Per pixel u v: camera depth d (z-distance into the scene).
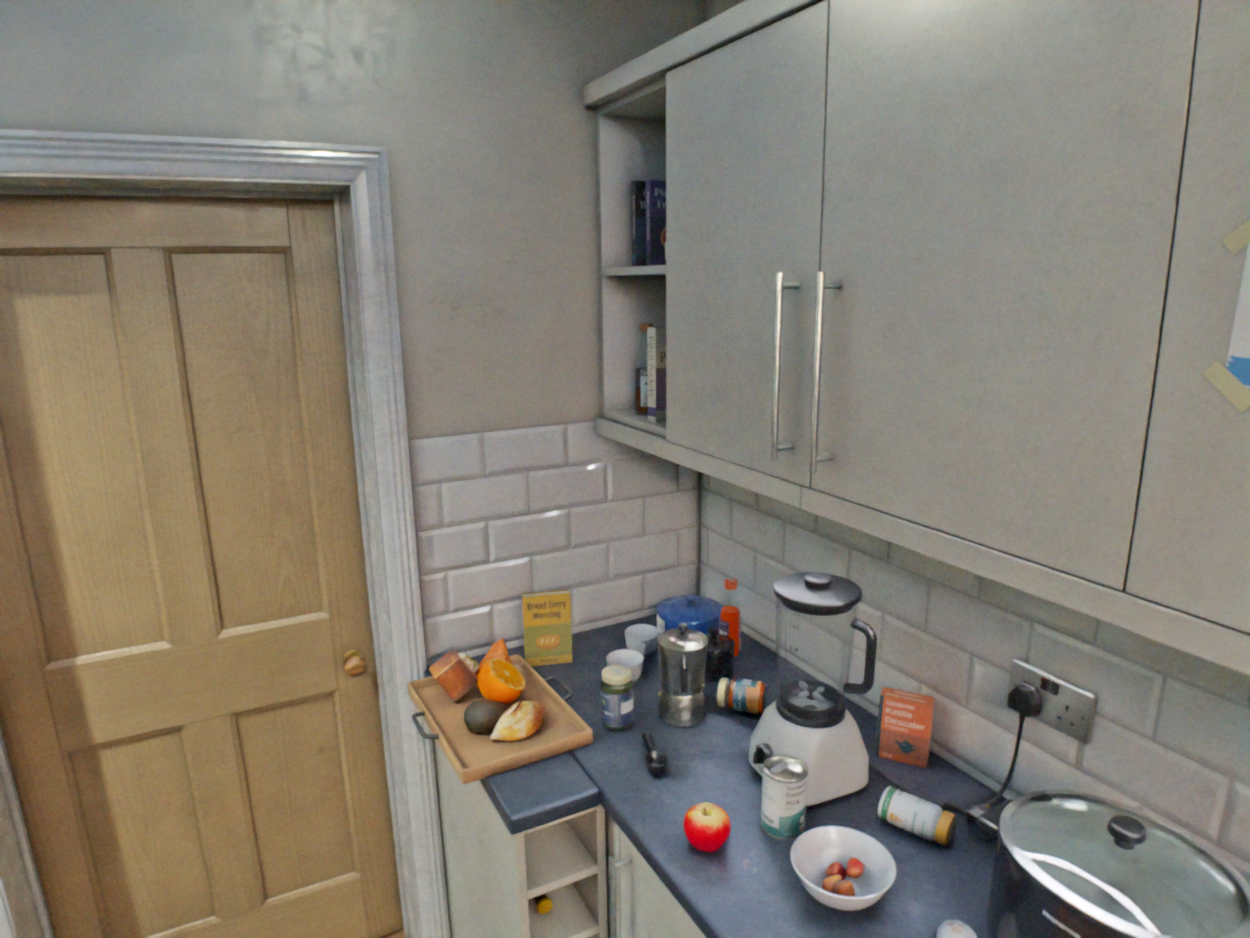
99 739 1.724
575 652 1.914
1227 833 1.026
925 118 0.961
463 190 1.674
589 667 1.838
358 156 1.546
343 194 1.653
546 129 1.731
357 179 1.564
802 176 1.171
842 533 1.643
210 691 1.818
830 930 1.073
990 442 0.937
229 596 1.806
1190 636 0.755
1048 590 0.890
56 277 1.529
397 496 1.727
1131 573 0.802
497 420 1.816
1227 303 0.693
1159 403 0.757
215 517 1.759
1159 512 0.769
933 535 1.032
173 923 1.892
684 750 1.505
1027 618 1.275
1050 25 0.804
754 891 1.148
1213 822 1.042
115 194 1.515
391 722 1.944
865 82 1.039
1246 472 0.696
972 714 1.396
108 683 1.711
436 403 1.741
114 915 1.822
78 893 1.764
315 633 1.908
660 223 1.778
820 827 1.194
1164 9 0.705
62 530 1.621
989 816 1.078
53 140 1.312
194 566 1.749
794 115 1.169
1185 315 0.726
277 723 1.918
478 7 1.611
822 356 1.181
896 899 1.125
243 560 1.805
